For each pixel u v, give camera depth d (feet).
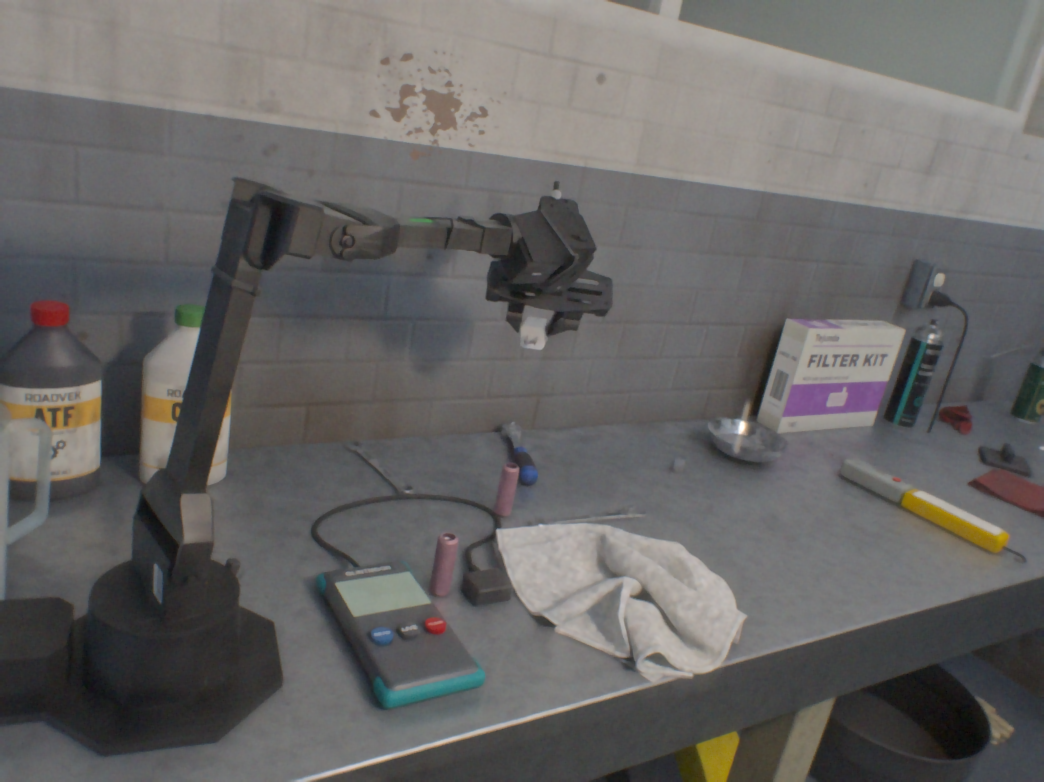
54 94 3.101
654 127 4.499
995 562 4.275
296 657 2.685
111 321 3.498
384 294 4.075
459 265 4.222
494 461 4.320
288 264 3.782
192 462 2.277
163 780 2.165
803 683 3.417
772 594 3.582
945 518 4.524
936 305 6.009
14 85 3.030
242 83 3.405
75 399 3.168
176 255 3.528
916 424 6.247
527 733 2.646
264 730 2.380
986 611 4.056
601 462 4.553
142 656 2.277
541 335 3.523
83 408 3.206
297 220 2.112
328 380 4.099
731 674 3.117
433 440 4.426
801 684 3.412
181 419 2.328
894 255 5.942
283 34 3.413
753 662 3.158
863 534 4.302
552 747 2.738
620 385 5.089
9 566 2.848
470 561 3.322
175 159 3.387
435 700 2.617
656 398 5.286
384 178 3.855
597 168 4.416
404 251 4.042
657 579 3.174
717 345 5.382
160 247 3.484
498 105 4.001
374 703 2.557
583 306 3.274
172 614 2.321
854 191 5.481
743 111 4.764
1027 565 4.311
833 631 3.400
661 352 5.157
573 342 4.779
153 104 3.274
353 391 4.191
